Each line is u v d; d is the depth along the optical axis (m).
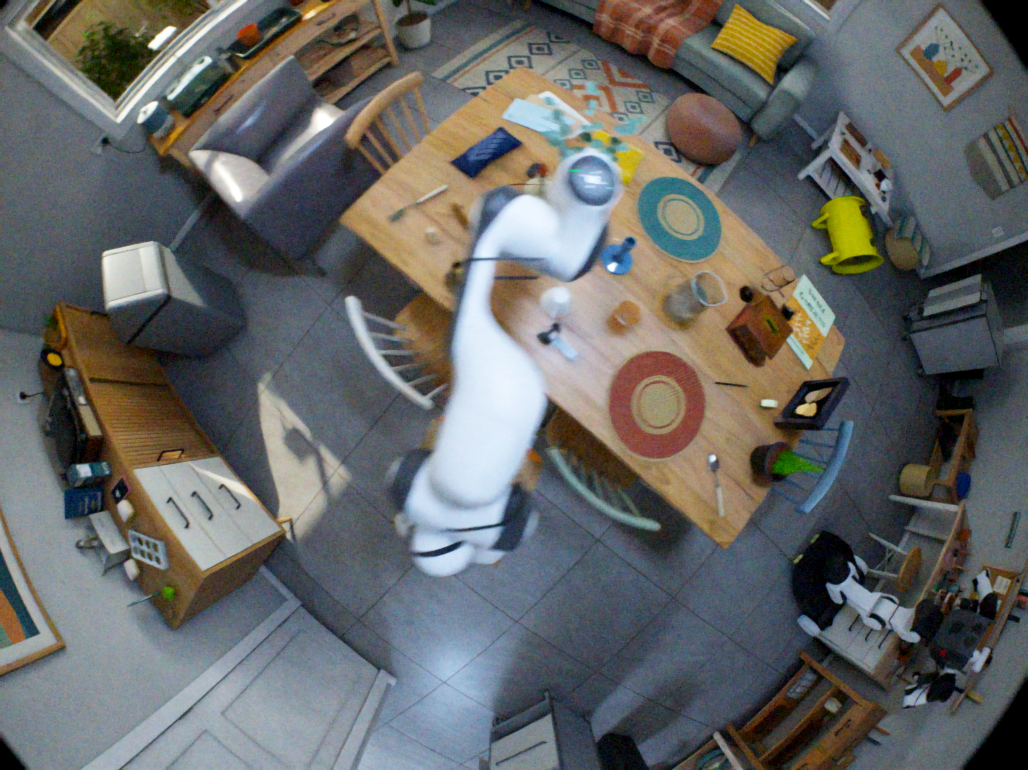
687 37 1.474
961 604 0.566
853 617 1.283
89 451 0.884
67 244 1.055
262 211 1.141
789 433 0.970
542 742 1.187
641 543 1.672
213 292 1.578
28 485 0.648
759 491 0.958
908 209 1.503
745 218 1.807
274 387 1.773
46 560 0.552
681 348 1.002
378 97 1.041
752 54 1.334
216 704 0.768
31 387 0.904
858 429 1.682
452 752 1.561
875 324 1.736
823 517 1.643
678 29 1.469
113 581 0.811
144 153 1.197
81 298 1.332
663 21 1.485
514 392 0.417
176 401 1.582
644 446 0.974
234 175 1.145
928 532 1.312
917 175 1.232
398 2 1.476
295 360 1.782
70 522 0.783
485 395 0.415
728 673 1.569
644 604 1.641
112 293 0.982
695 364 0.996
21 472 0.637
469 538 0.480
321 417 1.755
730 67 1.451
